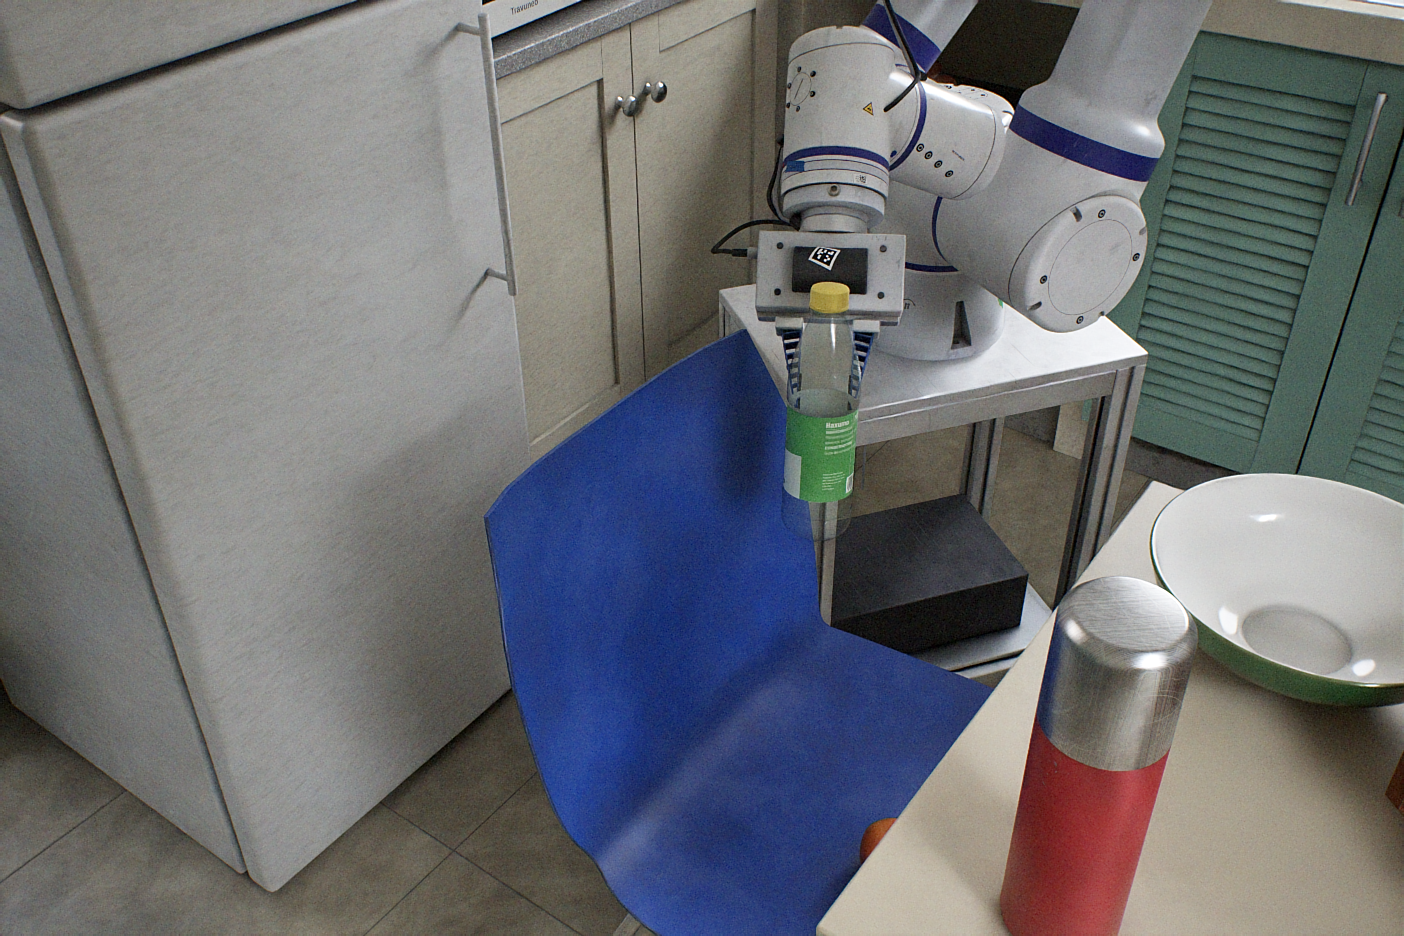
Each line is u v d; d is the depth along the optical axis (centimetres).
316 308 144.2
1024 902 83.4
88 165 117.3
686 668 135.9
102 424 131.7
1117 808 75.6
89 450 136.7
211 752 159.3
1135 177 136.5
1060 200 136.1
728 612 140.2
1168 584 106.2
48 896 177.9
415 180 149.7
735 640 141.9
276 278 138.4
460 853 182.6
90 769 195.6
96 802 190.6
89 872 180.9
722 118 237.0
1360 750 98.7
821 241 121.7
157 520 136.8
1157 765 74.6
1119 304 232.3
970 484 209.9
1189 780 96.5
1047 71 279.8
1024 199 138.0
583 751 123.7
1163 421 238.4
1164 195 218.0
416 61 143.9
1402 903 88.0
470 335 166.2
